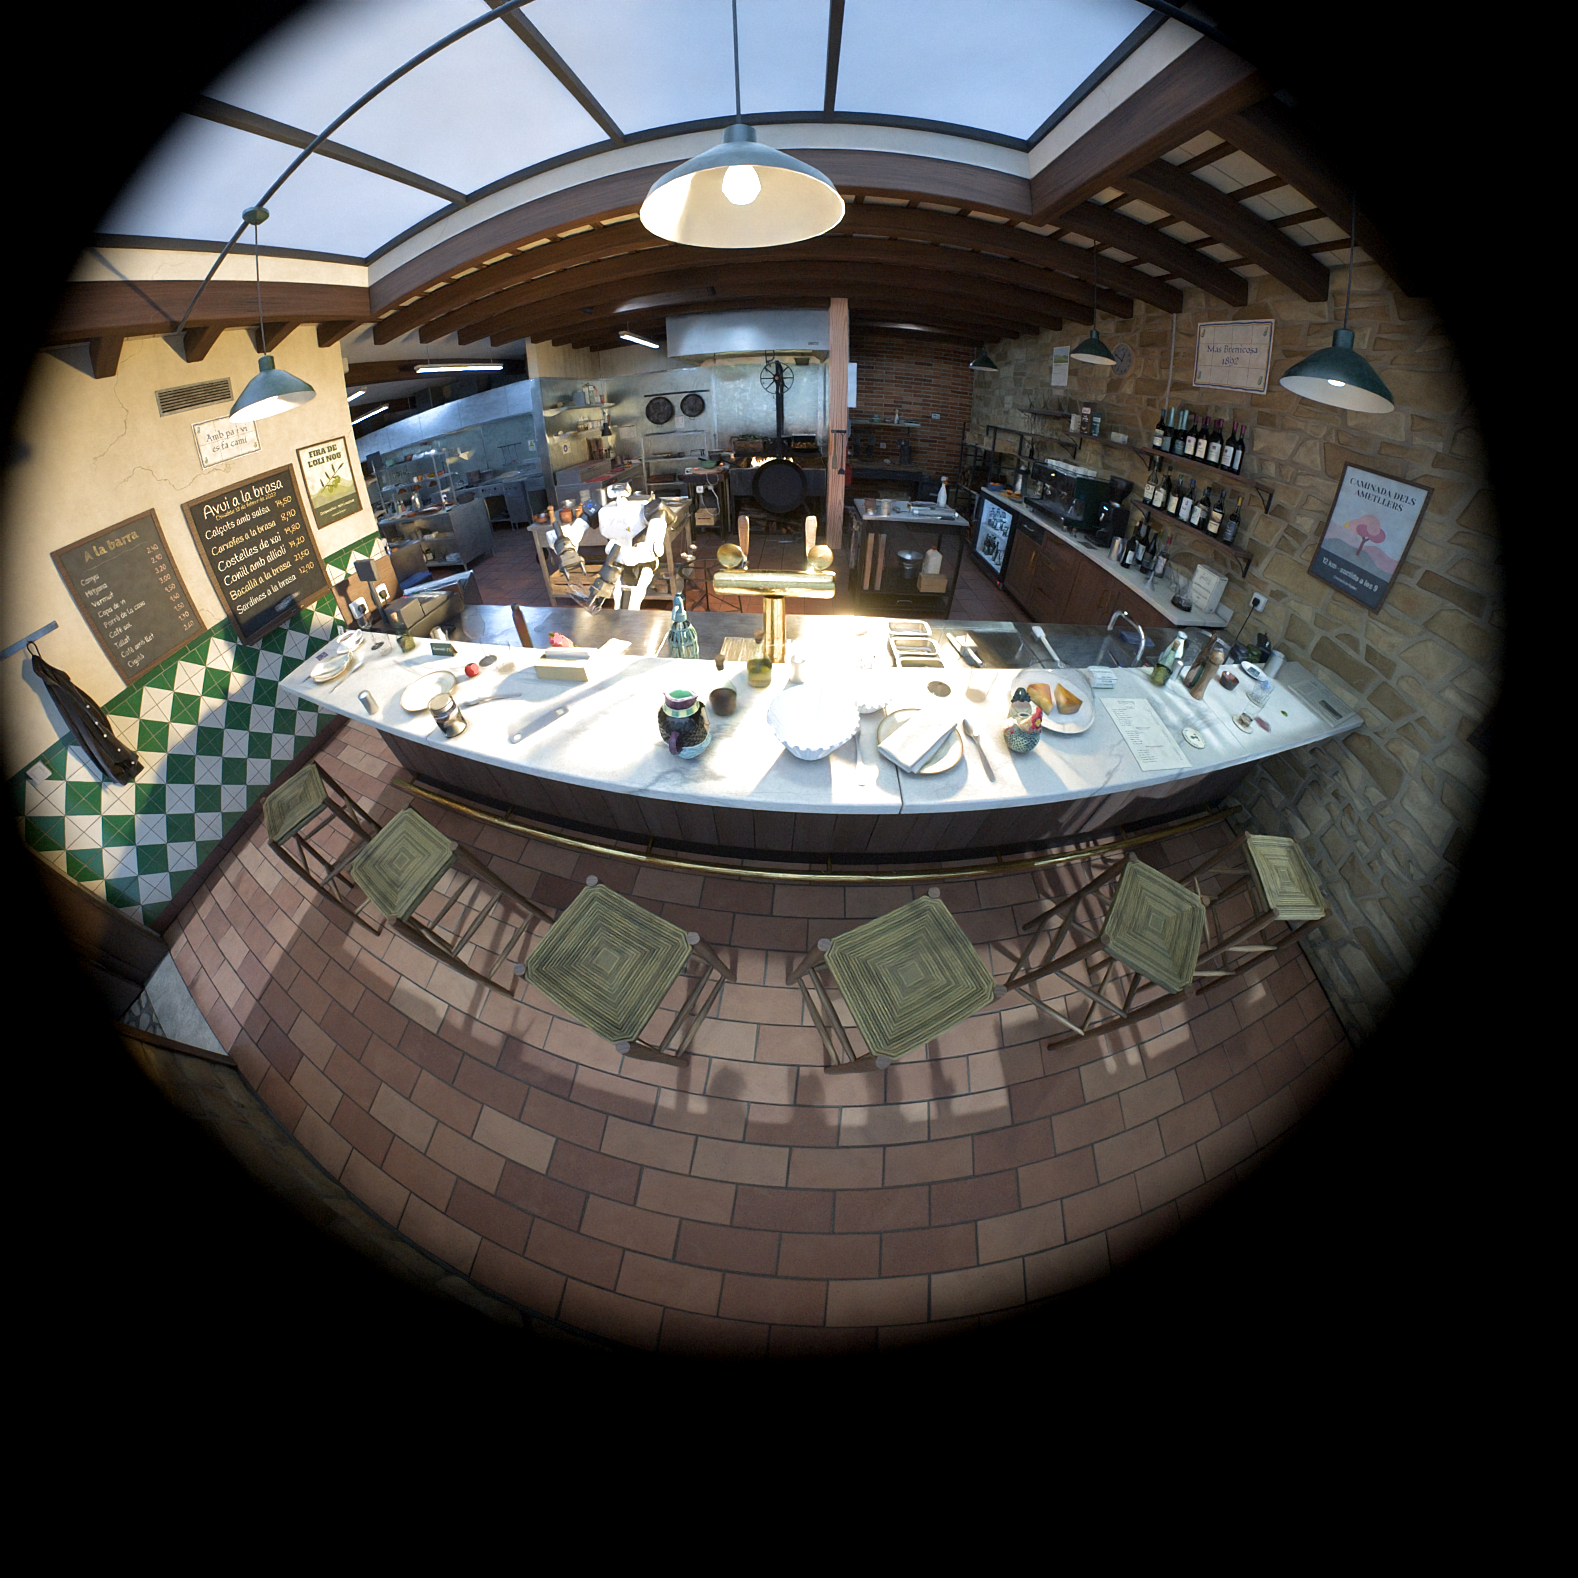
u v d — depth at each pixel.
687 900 1.389
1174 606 1.530
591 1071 0.741
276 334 0.997
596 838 1.634
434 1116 0.435
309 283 0.923
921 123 0.805
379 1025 0.643
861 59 0.522
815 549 1.073
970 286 2.280
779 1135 0.580
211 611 1.078
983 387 4.668
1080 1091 0.470
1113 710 0.865
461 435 6.217
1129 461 2.179
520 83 0.492
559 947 0.676
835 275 2.430
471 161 0.825
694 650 1.249
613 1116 0.609
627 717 0.984
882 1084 0.702
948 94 0.610
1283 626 0.951
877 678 1.025
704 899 1.395
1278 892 0.384
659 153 1.029
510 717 0.970
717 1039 0.892
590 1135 0.535
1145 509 1.880
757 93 0.750
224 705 1.138
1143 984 0.699
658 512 1.961
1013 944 1.056
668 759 0.864
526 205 1.155
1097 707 0.890
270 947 0.671
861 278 2.414
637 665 1.179
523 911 1.266
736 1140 0.569
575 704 1.025
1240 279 0.692
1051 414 2.884
